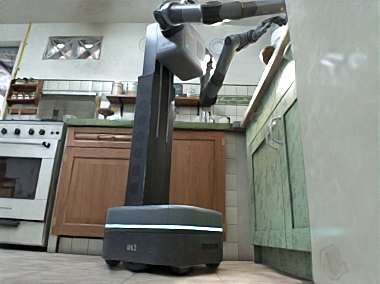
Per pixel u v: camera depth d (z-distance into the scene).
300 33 0.442
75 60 2.824
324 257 0.338
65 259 1.371
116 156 1.894
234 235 1.749
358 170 0.276
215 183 1.833
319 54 0.372
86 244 1.763
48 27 2.966
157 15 1.350
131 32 2.935
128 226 1.128
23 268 0.947
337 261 0.305
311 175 0.389
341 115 0.313
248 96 2.681
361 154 0.271
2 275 0.791
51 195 1.812
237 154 1.922
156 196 1.350
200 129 1.955
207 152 1.904
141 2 2.700
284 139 1.089
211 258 1.133
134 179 1.324
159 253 1.012
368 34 0.260
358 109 0.279
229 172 1.879
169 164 1.482
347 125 0.300
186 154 1.899
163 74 1.567
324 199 0.348
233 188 1.844
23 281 0.718
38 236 1.700
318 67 0.375
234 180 1.862
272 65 1.194
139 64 2.808
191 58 1.468
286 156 1.064
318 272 0.351
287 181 1.041
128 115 2.615
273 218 1.227
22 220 1.767
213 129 1.947
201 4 1.201
